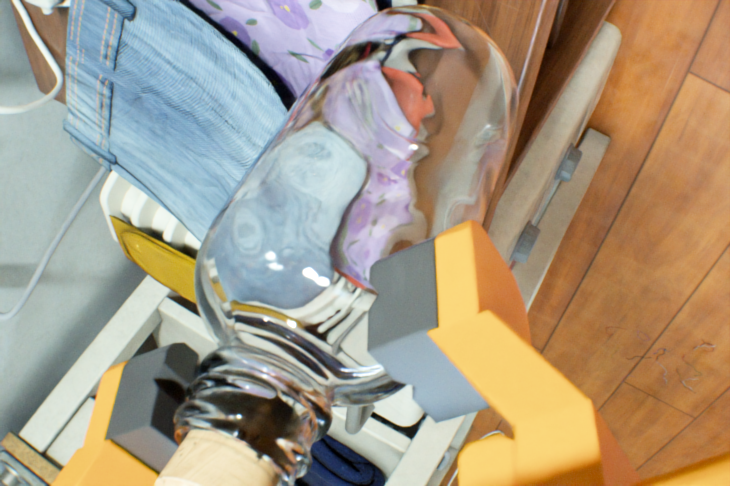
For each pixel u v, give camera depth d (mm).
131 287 1048
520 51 357
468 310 86
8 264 772
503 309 95
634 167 1198
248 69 357
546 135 817
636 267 1365
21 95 677
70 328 945
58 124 748
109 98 433
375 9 315
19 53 647
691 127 1077
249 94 366
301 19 329
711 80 998
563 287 1527
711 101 1023
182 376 115
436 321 88
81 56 419
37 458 844
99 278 959
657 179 1188
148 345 1178
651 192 1216
